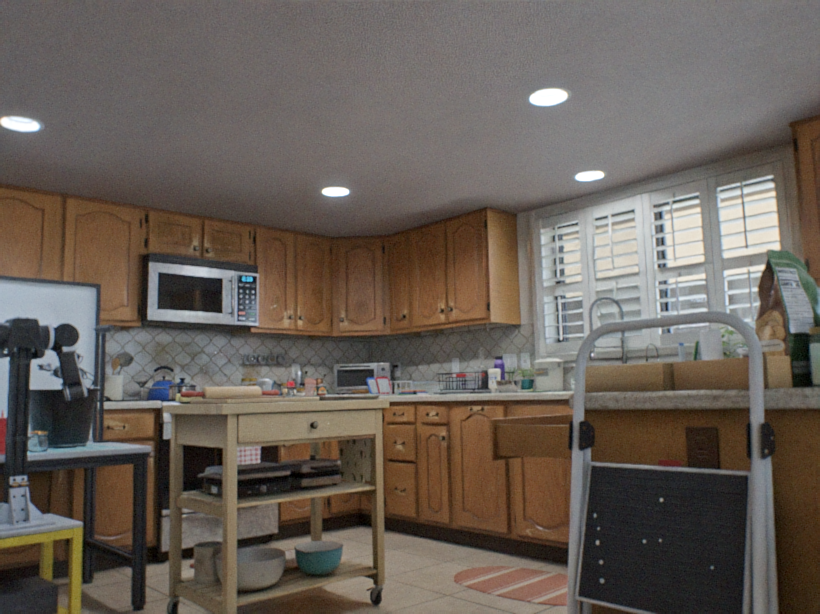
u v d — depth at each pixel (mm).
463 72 2663
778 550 1350
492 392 4185
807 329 1488
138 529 3080
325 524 4783
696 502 1406
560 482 3663
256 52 2467
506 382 4014
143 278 4321
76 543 2551
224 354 4981
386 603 3090
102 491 3739
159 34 2325
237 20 2253
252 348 5139
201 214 4625
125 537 3792
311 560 2919
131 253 4284
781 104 3022
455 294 4753
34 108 2882
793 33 2408
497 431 1929
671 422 1531
